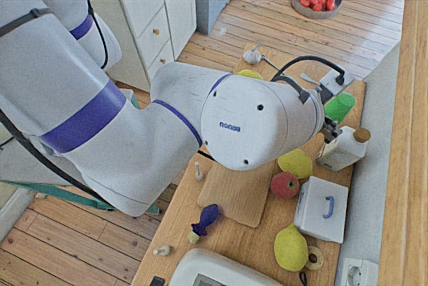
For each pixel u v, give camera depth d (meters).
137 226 1.357
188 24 1.740
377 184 0.492
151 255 0.508
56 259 1.271
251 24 2.089
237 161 0.224
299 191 0.574
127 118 0.236
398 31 2.136
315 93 0.312
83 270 1.255
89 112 0.205
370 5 2.269
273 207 0.562
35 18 0.171
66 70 0.187
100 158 0.227
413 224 0.129
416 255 0.120
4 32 0.156
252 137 0.206
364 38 2.079
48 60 0.177
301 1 2.123
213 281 0.327
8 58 0.162
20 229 1.324
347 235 0.527
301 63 0.753
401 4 2.296
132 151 0.241
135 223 1.363
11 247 1.285
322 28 2.107
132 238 1.330
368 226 0.469
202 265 0.335
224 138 0.229
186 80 0.303
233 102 0.213
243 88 0.203
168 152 0.272
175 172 0.295
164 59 1.506
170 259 0.507
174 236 0.526
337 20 2.160
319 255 0.515
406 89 0.183
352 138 0.498
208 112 0.237
